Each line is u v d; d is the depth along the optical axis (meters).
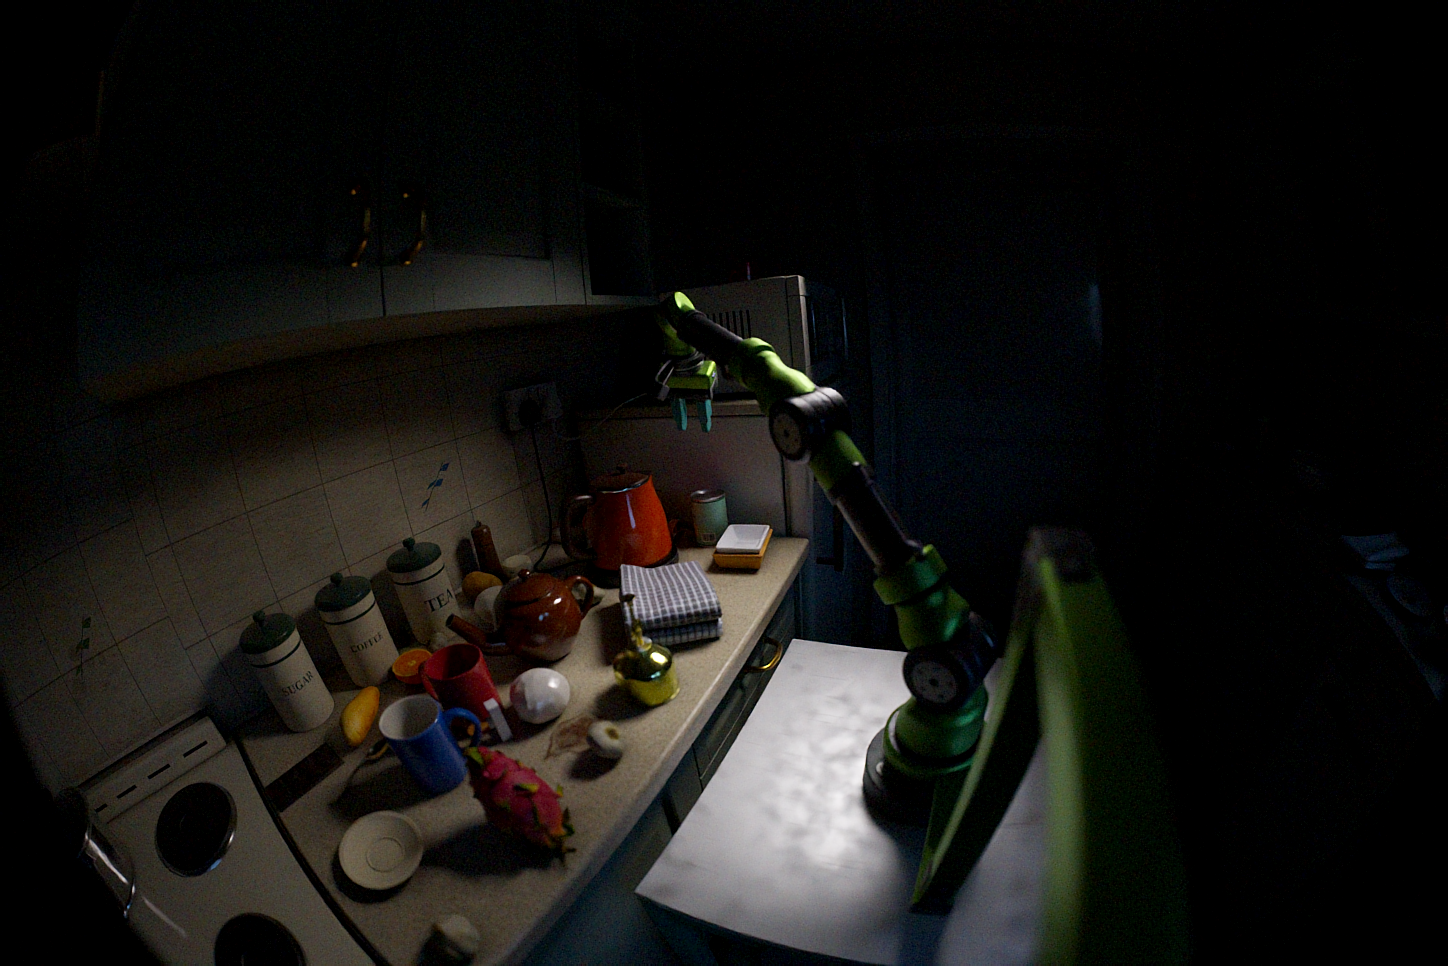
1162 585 1.274
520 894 0.272
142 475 0.294
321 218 0.350
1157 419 1.229
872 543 0.471
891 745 0.465
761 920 0.331
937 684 0.414
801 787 0.519
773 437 0.546
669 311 0.691
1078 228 1.409
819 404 0.507
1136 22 0.633
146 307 0.178
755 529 0.972
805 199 1.586
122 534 0.252
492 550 0.881
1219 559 0.892
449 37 0.430
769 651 0.886
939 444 1.903
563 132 0.684
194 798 0.204
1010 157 1.377
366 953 0.154
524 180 0.626
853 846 0.414
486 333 0.927
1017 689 0.193
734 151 1.631
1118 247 1.339
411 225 0.463
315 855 0.237
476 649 0.526
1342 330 0.487
